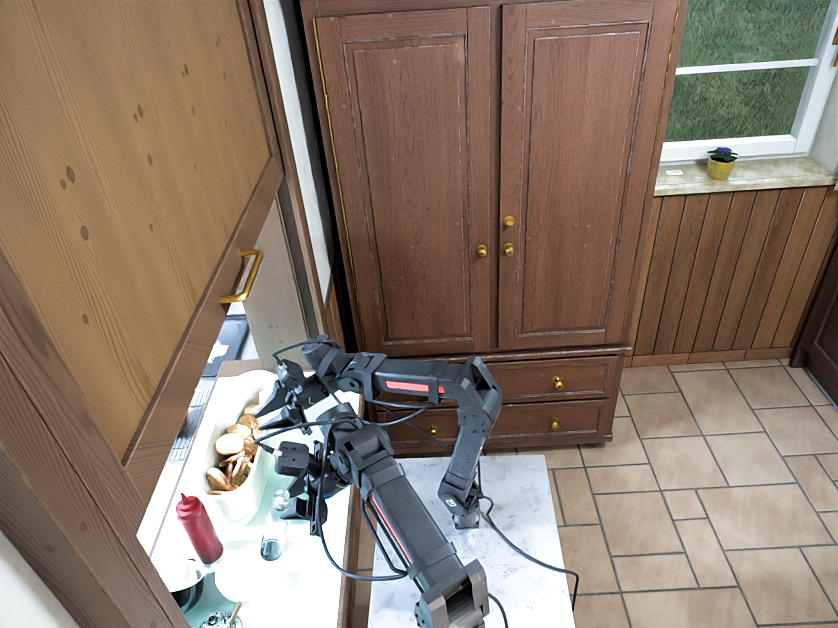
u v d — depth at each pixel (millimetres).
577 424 2532
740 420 2762
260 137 1259
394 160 1817
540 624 1153
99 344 618
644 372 3051
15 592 512
